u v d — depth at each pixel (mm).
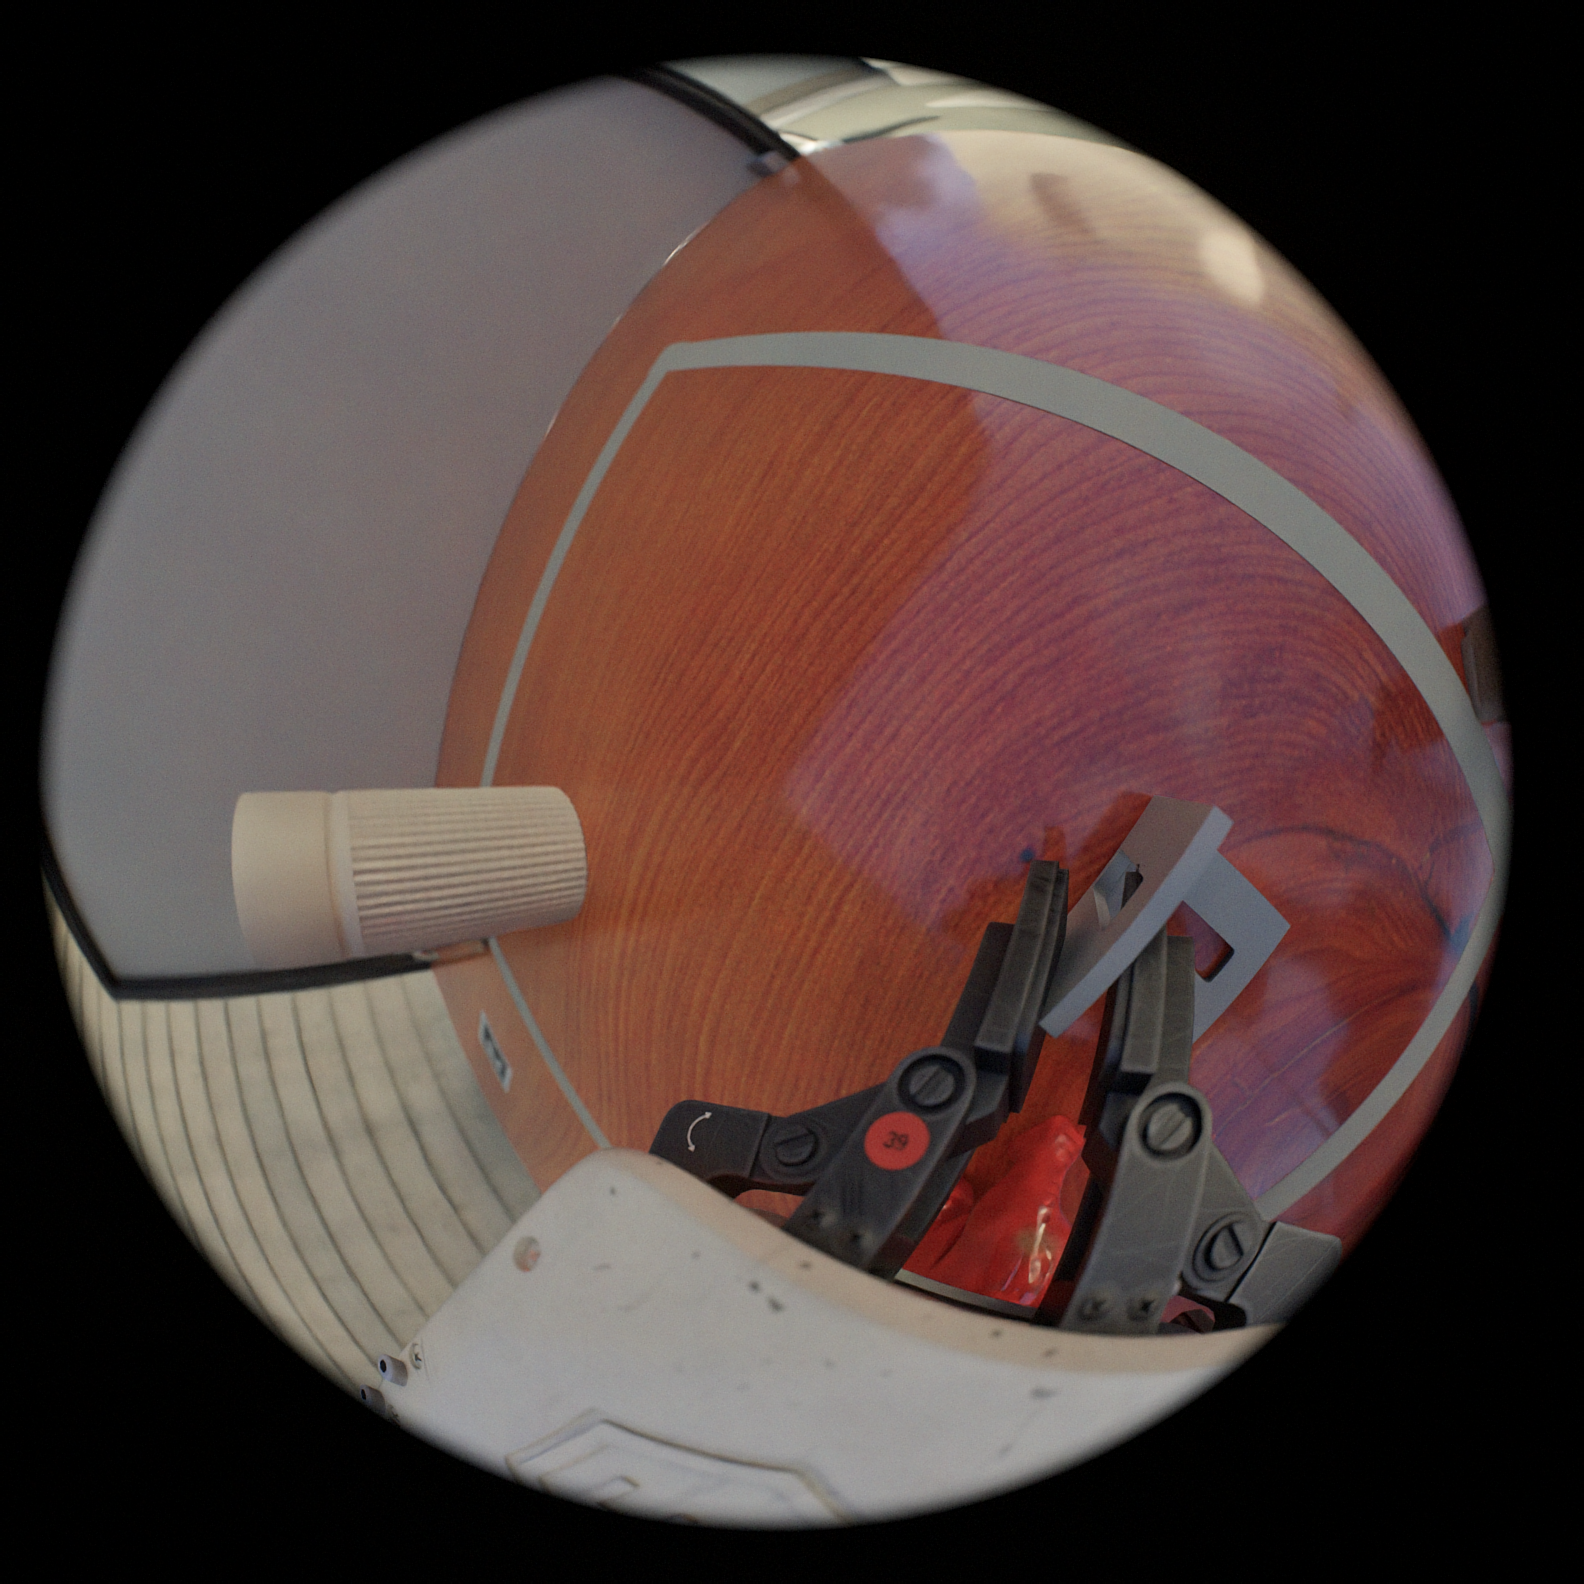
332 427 151
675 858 181
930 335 104
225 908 259
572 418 266
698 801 172
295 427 121
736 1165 54
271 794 111
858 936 133
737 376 159
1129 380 68
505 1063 367
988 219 68
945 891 117
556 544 254
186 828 187
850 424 127
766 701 152
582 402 259
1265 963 61
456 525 303
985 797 111
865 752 131
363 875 131
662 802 185
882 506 124
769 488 149
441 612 348
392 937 144
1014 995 53
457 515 297
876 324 115
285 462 135
